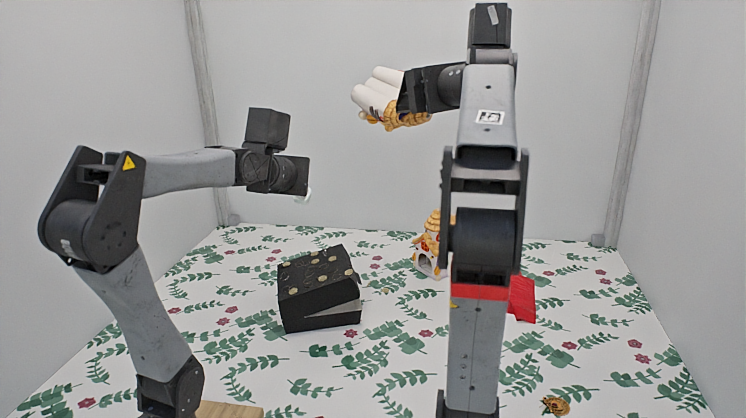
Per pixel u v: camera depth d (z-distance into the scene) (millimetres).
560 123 1233
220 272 1226
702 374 814
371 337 976
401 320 1026
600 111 1206
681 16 960
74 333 936
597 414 780
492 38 662
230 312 1064
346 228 1564
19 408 811
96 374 888
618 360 897
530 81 1207
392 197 1390
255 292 1137
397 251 1313
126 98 1051
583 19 1133
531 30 1162
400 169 1353
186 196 1306
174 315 1057
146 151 1129
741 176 729
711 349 790
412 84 760
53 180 870
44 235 519
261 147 785
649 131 1106
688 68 922
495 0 1150
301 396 831
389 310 1061
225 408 784
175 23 1215
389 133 1319
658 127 1055
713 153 815
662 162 1026
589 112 1211
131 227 541
